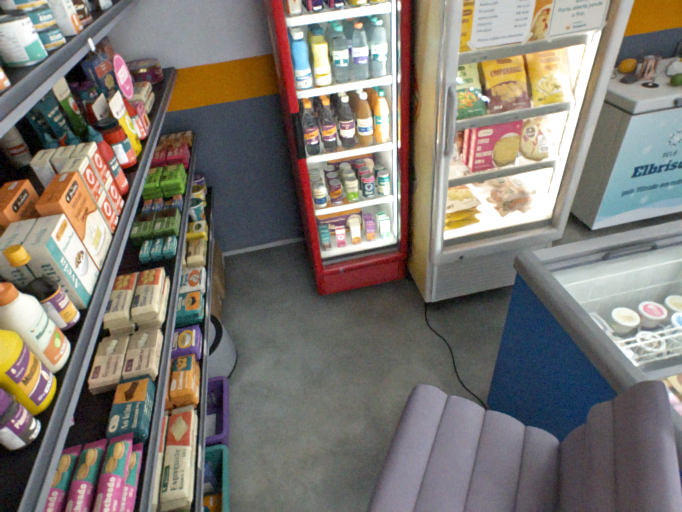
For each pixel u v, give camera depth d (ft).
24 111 2.329
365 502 5.310
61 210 2.609
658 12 8.013
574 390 3.799
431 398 3.717
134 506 2.792
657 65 7.448
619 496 2.389
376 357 6.970
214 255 8.409
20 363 1.961
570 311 3.634
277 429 6.165
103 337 3.978
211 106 7.427
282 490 5.512
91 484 2.669
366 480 5.510
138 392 3.299
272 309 8.032
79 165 2.966
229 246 9.285
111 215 3.299
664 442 2.345
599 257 4.201
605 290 4.390
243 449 5.983
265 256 9.289
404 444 3.415
